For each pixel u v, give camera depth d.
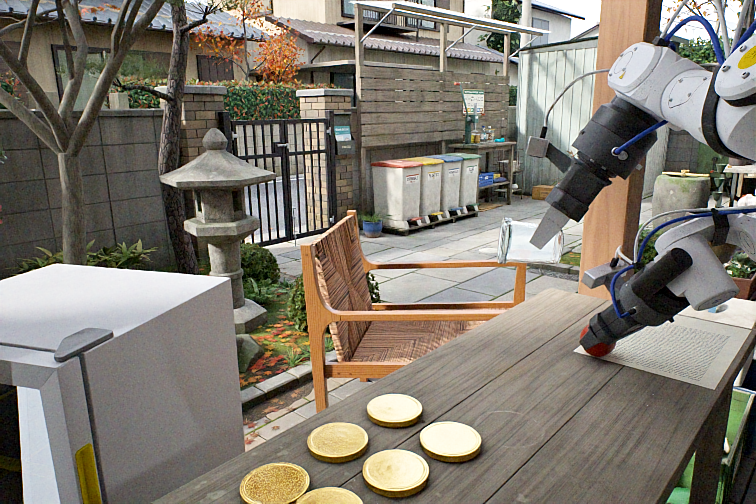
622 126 0.722
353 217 2.345
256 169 2.960
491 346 1.102
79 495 0.833
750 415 1.875
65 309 1.015
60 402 0.794
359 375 1.857
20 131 3.548
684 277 0.822
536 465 0.731
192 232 2.932
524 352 1.072
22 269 3.449
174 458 1.046
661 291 0.863
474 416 0.851
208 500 0.676
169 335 1.009
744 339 1.113
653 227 5.384
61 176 2.917
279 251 4.988
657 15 1.276
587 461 0.738
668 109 0.639
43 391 0.799
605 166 0.738
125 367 0.908
